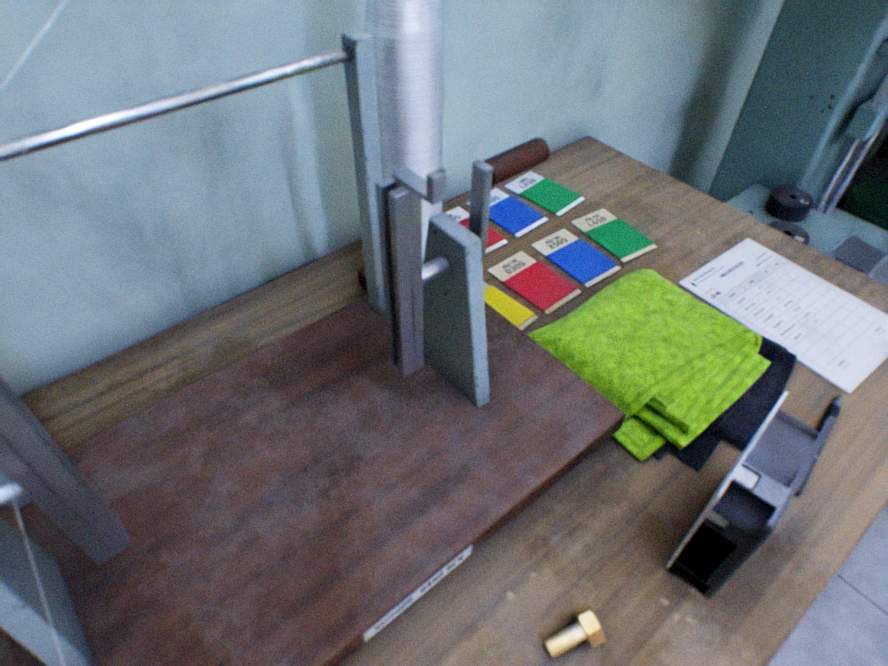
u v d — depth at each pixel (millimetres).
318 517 461
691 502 513
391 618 426
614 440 556
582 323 609
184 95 372
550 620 444
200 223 608
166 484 478
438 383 555
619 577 467
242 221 639
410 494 475
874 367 622
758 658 428
